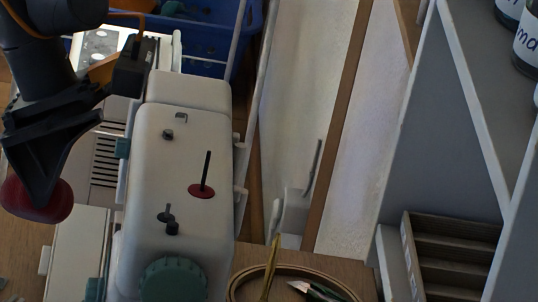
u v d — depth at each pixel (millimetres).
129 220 1542
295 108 3284
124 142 1749
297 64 3365
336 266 2086
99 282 1602
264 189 3600
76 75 1576
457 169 1401
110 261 1607
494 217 1426
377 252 1406
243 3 3789
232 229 1565
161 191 1591
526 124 1112
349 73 2651
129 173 1657
